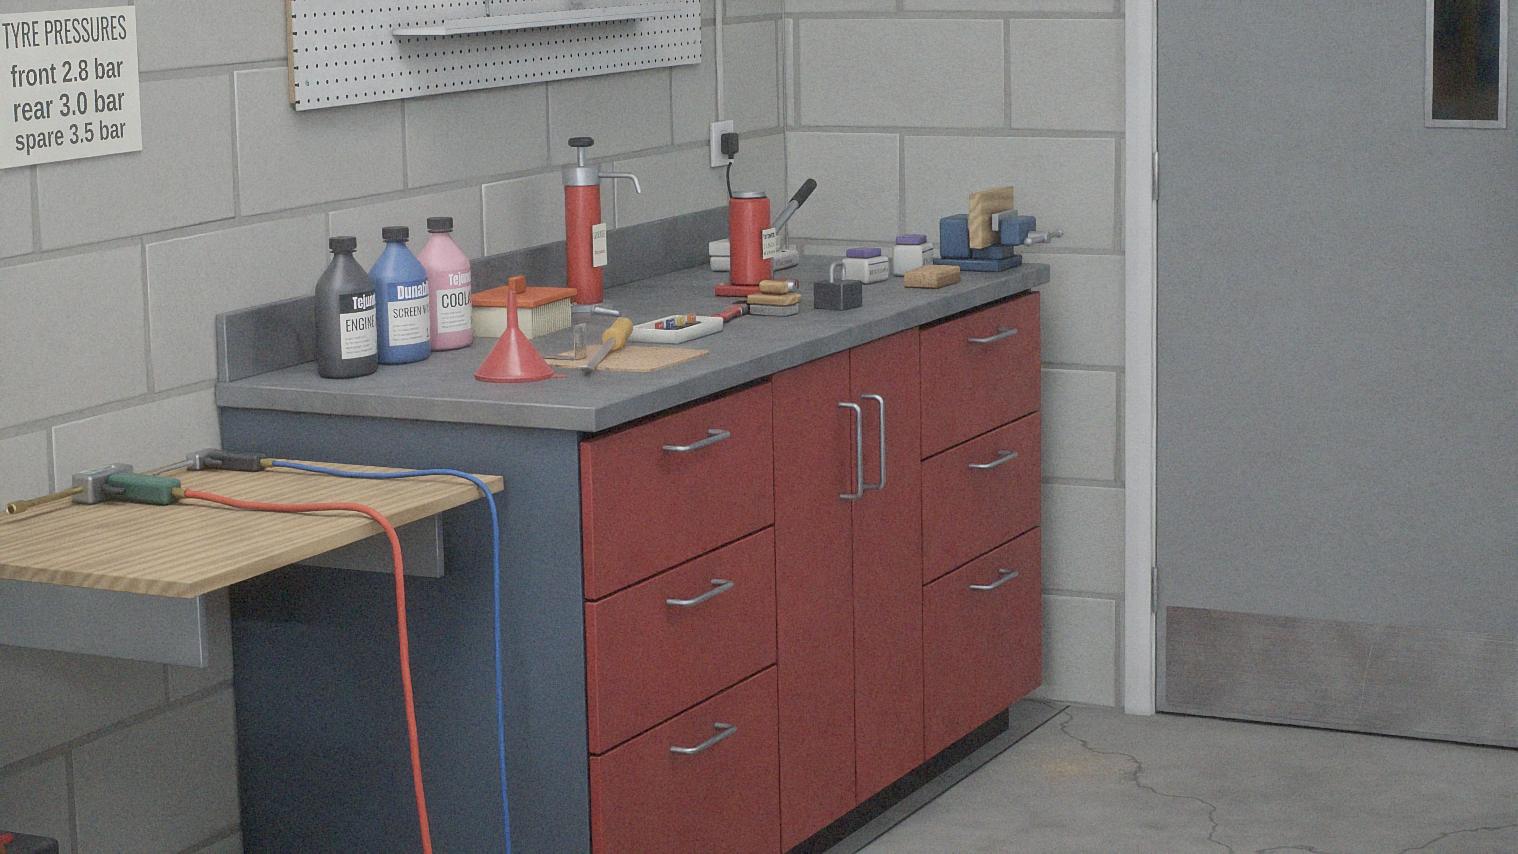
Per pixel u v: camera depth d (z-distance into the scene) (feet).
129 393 13.759
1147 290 18.724
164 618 12.113
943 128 19.213
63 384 13.334
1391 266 18.051
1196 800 17.351
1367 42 17.897
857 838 16.780
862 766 16.375
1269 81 18.205
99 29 13.382
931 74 19.184
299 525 12.569
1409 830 16.699
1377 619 18.441
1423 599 18.290
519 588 13.756
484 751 13.988
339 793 14.405
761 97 19.376
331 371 14.334
